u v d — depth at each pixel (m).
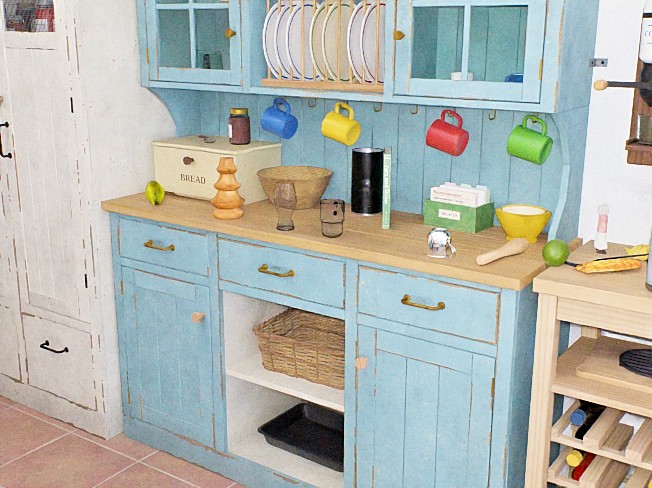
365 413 2.272
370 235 2.281
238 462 2.622
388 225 2.353
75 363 2.919
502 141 2.327
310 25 2.491
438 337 2.080
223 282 2.486
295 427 2.821
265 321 2.640
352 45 2.303
